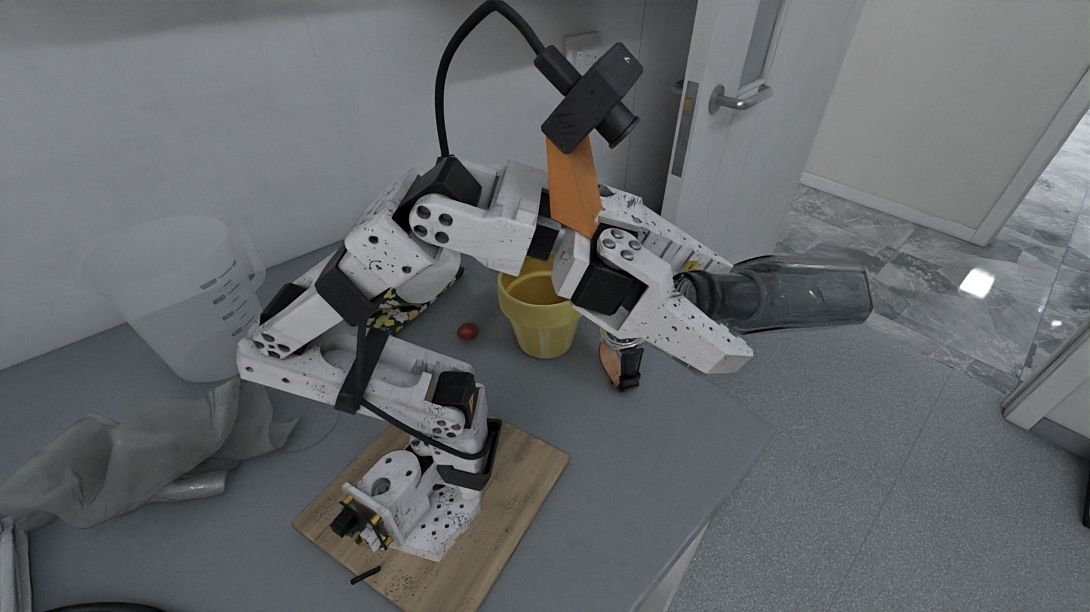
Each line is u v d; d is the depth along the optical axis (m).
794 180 1.677
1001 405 1.637
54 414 0.477
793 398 1.643
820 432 1.539
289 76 0.582
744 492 1.376
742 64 0.940
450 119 0.768
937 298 2.084
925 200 2.513
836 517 1.324
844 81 2.536
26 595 0.350
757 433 0.475
